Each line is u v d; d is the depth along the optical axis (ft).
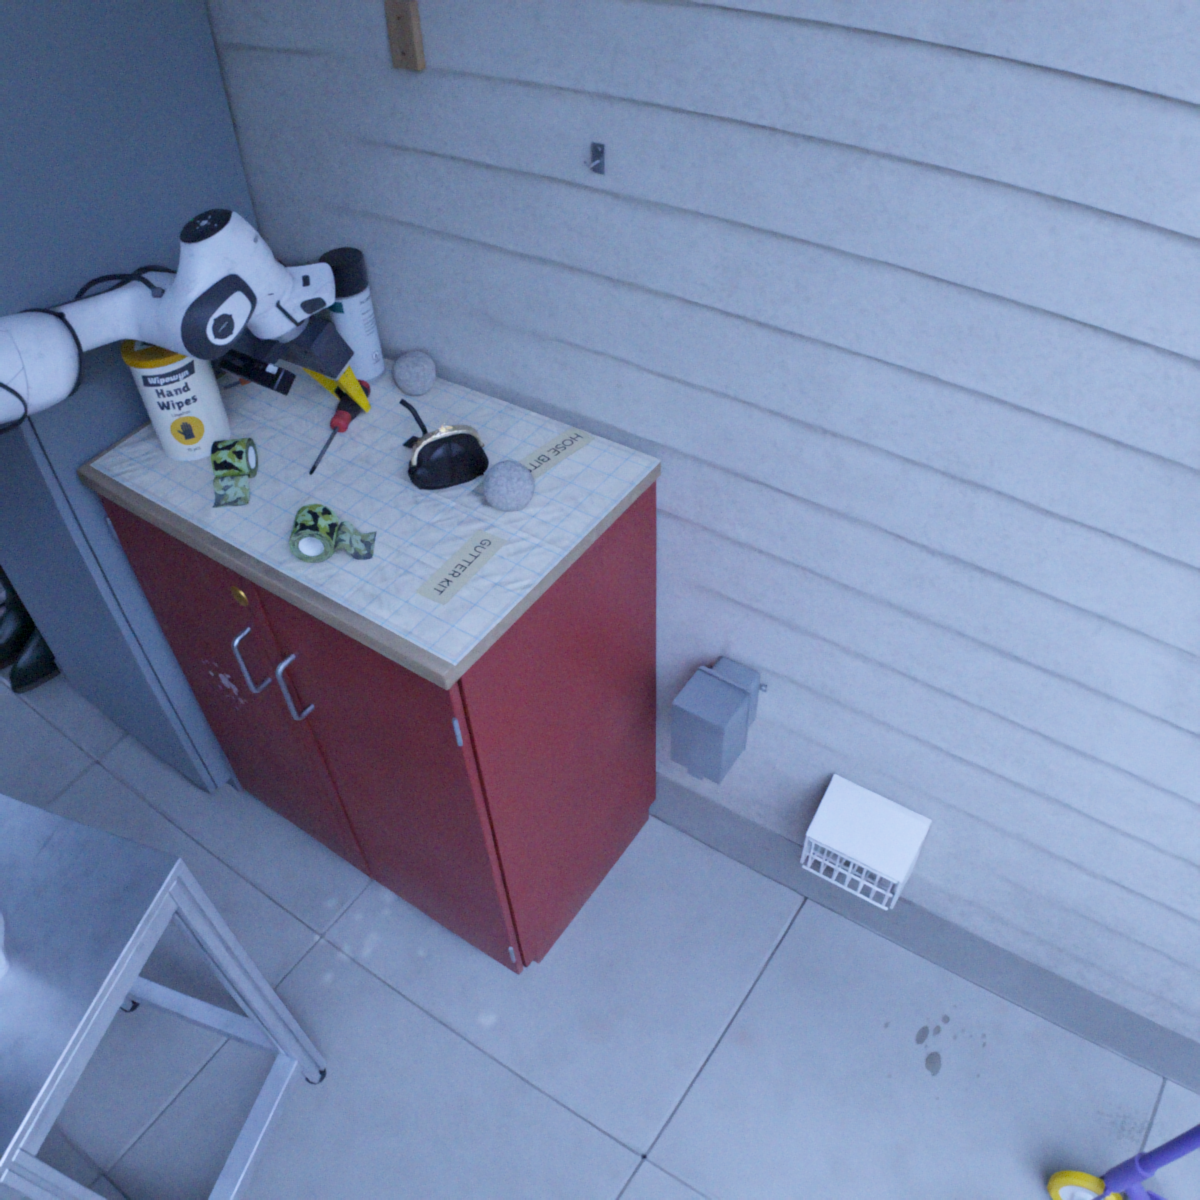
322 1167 5.086
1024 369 3.277
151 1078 5.414
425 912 5.888
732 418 4.184
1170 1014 4.926
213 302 3.740
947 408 3.563
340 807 5.496
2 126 3.724
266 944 6.033
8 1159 2.968
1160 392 3.045
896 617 4.358
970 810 4.826
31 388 3.206
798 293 3.609
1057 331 3.139
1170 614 3.514
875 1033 5.557
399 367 4.770
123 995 3.536
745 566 4.700
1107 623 3.730
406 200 4.420
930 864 5.307
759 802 5.902
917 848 5.007
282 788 5.991
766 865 6.255
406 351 5.093
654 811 6.632
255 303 3.917
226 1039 5.611
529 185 4.003
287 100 4.425
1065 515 3.519
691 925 6.088
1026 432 3.435
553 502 4.317
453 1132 5.230
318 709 4.753
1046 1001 5.461
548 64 3.551
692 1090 5.372
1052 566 3.701
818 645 4.760
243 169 4.874
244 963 4.388
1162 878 4.356
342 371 4.419
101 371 4.654
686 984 5.819
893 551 4.134
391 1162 5.111
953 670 4.335
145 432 4.809
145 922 3.610
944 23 2.702
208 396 4.482
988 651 4.173
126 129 4.223
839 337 3.615
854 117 3.054
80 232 4.252
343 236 4.831
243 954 4.368
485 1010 5.732
